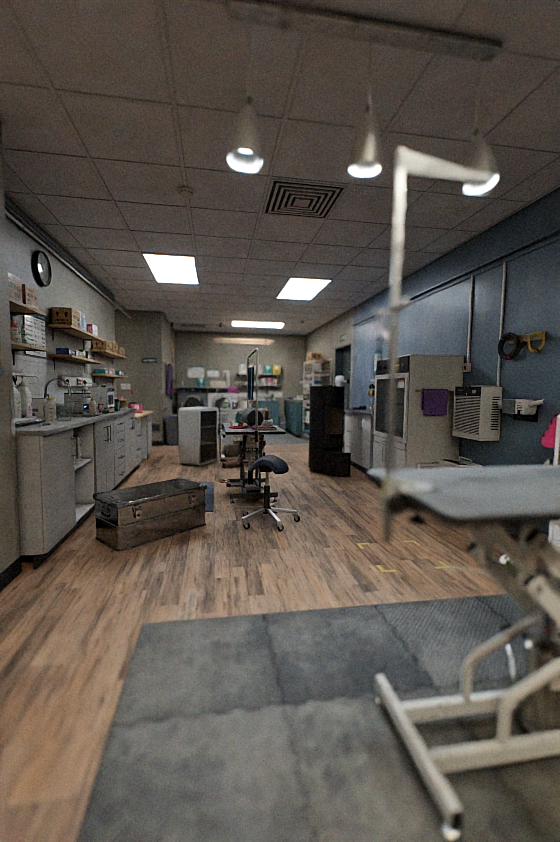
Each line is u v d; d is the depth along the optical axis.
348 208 3.313
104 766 1.209
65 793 1.137
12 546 2.394
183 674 1.601
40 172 2.815
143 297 6.668
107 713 1.417
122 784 1.154
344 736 1.324
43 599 2.171
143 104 2.127
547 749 1.220
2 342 2.284
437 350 4.516
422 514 3.752
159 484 3.369
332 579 2.442
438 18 1.616
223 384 10.060
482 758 1.183
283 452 7.350
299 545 2.968
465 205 3.234
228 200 3.199
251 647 1.774
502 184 2.900
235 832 1.033
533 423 3.156
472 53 1.742
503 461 3.485
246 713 1.413
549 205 3.003
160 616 2.023
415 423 3.998
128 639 1.835
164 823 1.052
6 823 1.057
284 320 8.718
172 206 3.305
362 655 1.730
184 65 1.867
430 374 3.980
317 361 8.644
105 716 1.404
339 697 1.492
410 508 1.158
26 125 2.310
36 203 3.292
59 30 1.691
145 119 2.246
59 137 2.417
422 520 1.178
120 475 4.497
